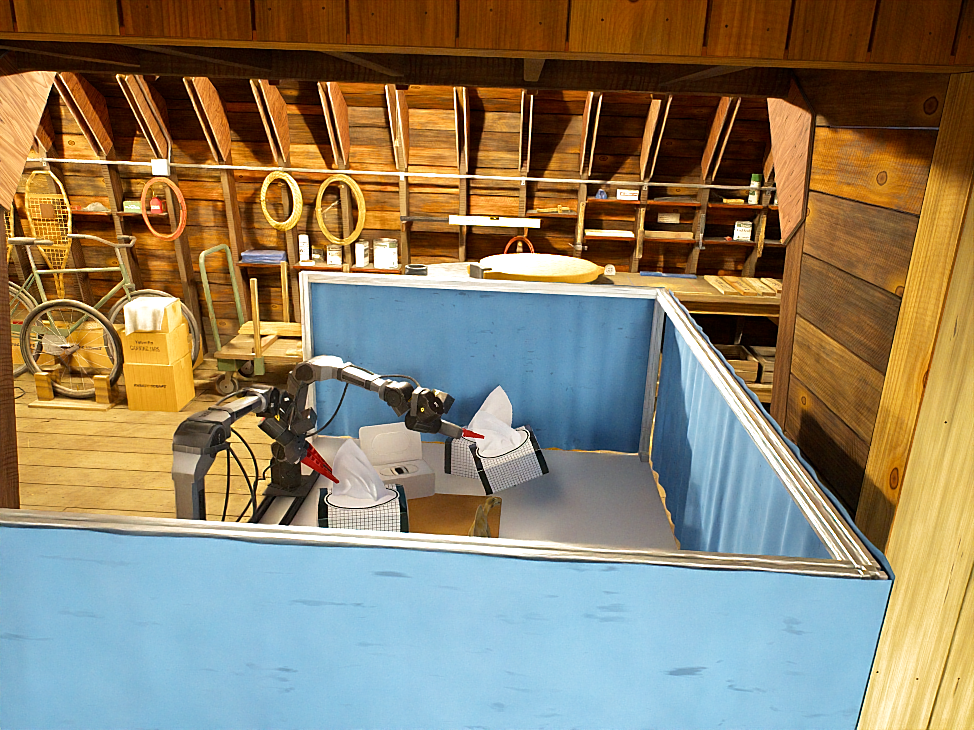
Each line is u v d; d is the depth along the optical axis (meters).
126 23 1.278
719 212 5.065
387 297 2.396
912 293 1.486
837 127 1.980
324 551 0.868
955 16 1.225
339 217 5.202
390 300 2.399
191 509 1.480
